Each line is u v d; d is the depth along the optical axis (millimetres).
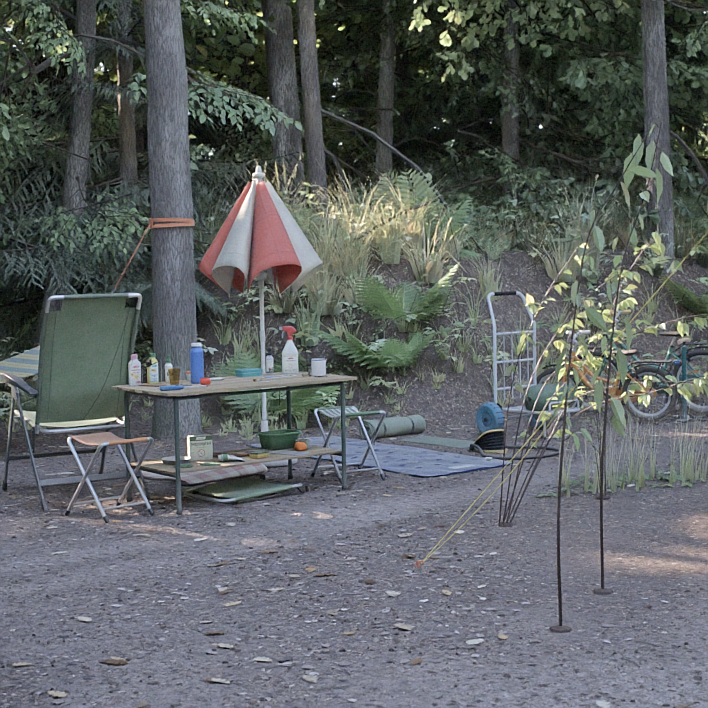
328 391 10575
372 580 5347
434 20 16637
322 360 7602
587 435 4539
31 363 9237
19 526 6581
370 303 11128
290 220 8358
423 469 8019
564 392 4546
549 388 9374
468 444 9192
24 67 11339
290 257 8132
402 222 12332
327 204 12048
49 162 12139
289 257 8129
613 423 5075
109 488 7656
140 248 11194
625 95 14992
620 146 14871
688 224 13814
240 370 7570
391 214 12586
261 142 15466
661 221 13745
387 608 4926
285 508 6948
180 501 6844
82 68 10812
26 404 11368
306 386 7312
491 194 16711
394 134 18133
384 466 8186
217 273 8313
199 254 11777
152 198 9802
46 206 11879
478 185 15759
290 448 7647
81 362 7180
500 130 17435
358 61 16656
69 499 7322
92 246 10780
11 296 14200
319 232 11930
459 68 15215
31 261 11147
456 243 12157
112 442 6640
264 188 8325
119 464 8584
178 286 9804
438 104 17054
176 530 6432
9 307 12915
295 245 8299
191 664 4281
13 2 11137
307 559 5762
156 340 9852
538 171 14570
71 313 7044
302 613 4894
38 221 11561
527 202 15476
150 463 7172
